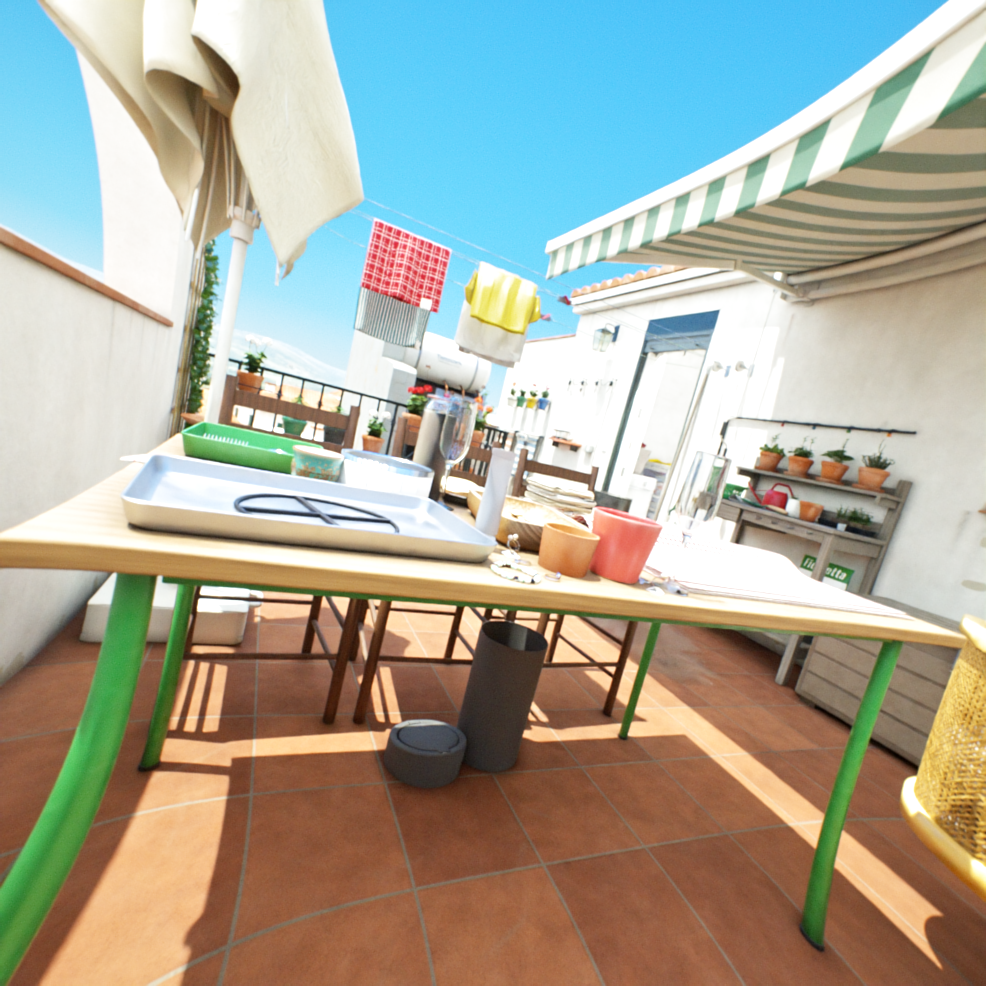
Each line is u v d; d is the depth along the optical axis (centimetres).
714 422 405.9
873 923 133.5
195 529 49.9
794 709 244.2
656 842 132.8
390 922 96.0
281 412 161.8
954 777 119.1
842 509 308.3
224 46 133.8
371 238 258.1
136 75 141.6
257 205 152.4
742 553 128.9
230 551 48.7
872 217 230.7
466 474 190.4
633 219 214.9
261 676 161.2
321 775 126.3
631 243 214.1
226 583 53.6
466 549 64.3
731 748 191.5
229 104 150.4
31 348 110.8
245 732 134.6
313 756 132.1
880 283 306.4
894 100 132.2
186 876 97.4
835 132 141.7
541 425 653.2
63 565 42.7
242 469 75.0
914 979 125.9
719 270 410.6
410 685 178.1
